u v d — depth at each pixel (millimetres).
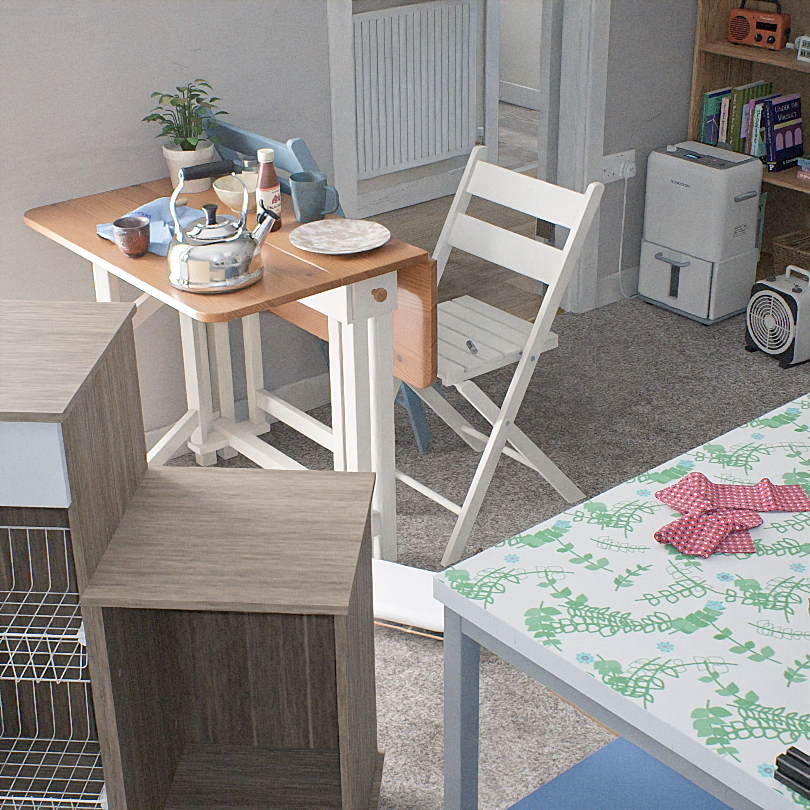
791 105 4345
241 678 2486
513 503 3441
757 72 4580
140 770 2255
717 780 1588
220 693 2505
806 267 4347
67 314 2146
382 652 2907
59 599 2442
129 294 3433
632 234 4549
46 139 3161
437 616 2882
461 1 5233
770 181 4326
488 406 3129
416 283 2958
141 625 2237
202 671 2486
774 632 1761
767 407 3890
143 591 1985
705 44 4390
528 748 2636
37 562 2411
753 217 4313
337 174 3693
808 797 1491
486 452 3162
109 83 3212
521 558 1920
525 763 2599
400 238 5159
